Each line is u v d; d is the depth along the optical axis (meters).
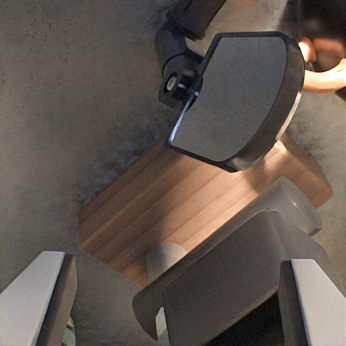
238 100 0.208
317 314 0.108
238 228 0.275
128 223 0.326
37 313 0.107
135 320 0.412
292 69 0.190
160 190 0.317
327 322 0.106
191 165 0.311
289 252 0.250
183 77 0.246
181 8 0.281
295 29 0.311
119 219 0.324
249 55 0.215
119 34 0.300
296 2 0.303
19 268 0.374
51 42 0.297
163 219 0.328
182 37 0.280
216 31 0.306
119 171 0.344
